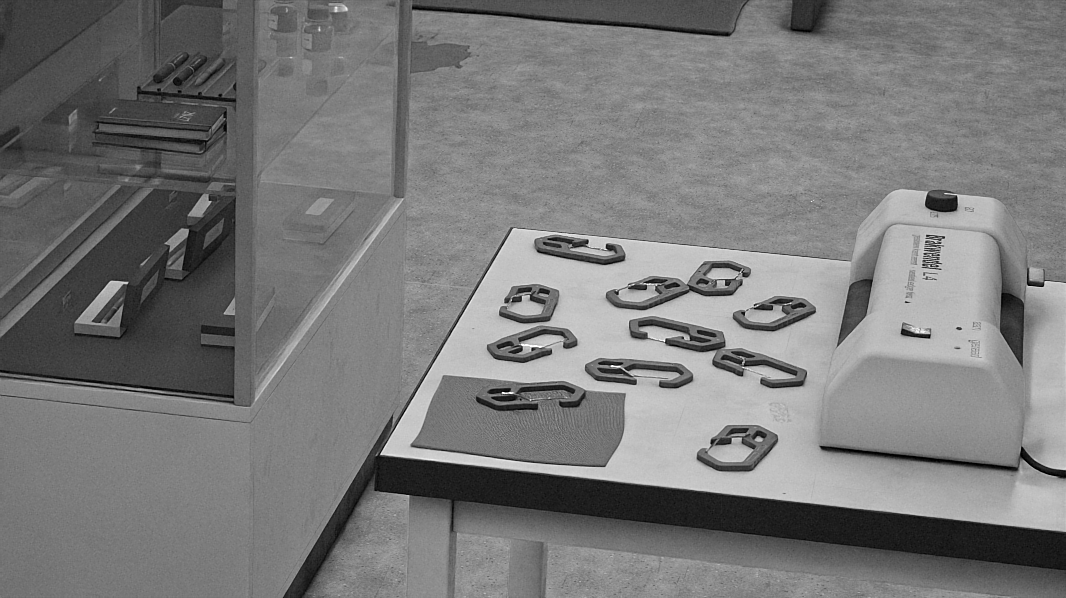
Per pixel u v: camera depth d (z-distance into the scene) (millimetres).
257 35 3265
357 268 3949
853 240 5445
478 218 5471
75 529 3519
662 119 6194
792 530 2108
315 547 3908
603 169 5817
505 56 6647
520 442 2183
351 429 4021
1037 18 7248
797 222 5537
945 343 2178
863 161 5956
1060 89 6587
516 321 2441
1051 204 5725
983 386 2150
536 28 6916
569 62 6621
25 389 3463
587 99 6322
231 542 3484
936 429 2169
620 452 2175
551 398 2255
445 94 6309
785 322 2458
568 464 2145
